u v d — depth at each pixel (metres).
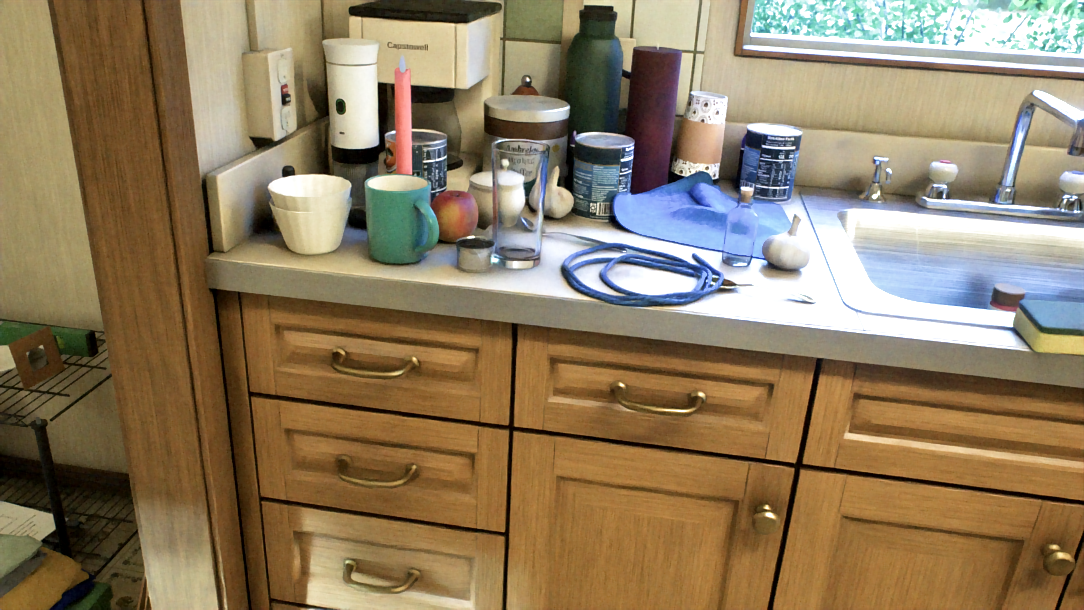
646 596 1.174
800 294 1.024
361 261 1.075
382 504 1.187
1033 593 1.070
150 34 0.915
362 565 1.238
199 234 1.042
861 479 1.049
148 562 1.212
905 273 1.403
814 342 0.969
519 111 1.236
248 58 1.118
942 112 1.445
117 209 0.999
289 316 1.095
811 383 1.011
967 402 0.988
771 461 1.071
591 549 1.159
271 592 1.287
